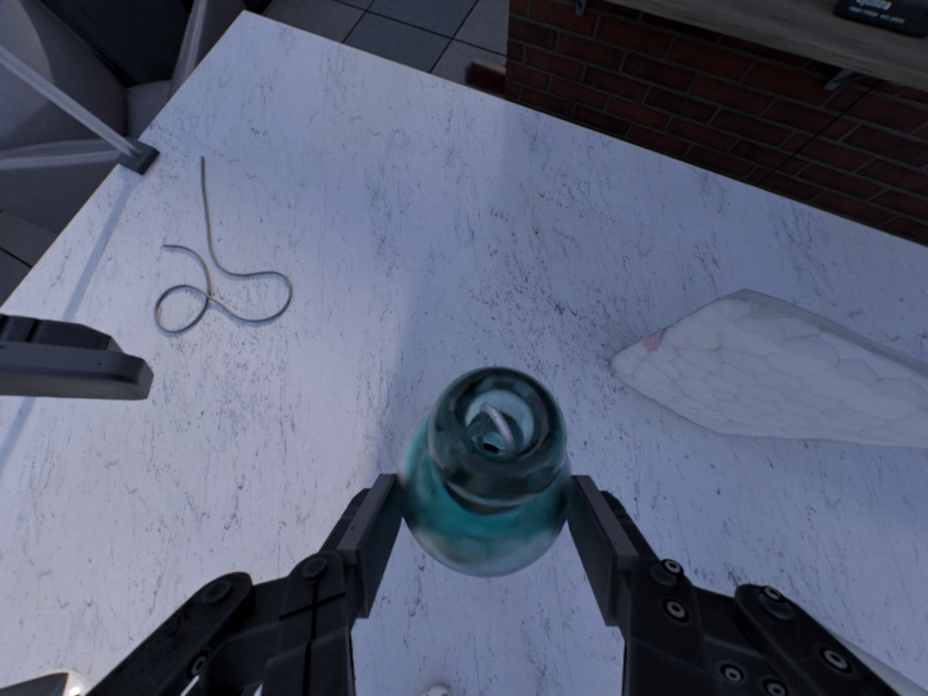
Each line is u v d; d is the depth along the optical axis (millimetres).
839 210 1052
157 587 436
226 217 559
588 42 970
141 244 559
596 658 384
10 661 429
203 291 523
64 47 955
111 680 50
